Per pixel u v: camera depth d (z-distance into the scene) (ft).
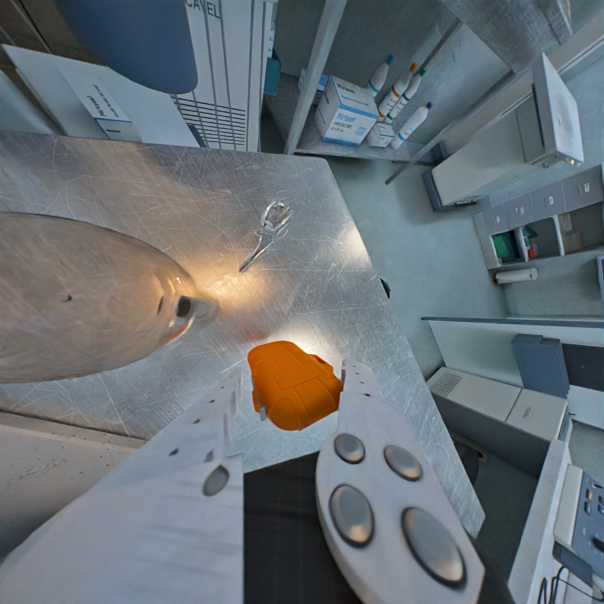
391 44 2.790
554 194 5.421
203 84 1.789
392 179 4.544
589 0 3.085
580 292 6.791
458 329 4.533
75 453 0.318
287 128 2.587
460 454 2.735
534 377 3.379
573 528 1.919
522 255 7.445
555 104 3.220
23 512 0.289
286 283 0.561
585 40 3.296
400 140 3.554
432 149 5.525
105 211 0.373
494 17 1.764
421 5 2.459
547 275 7.227
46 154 0.338
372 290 0.742
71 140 0.354
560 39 2.178
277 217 0.386
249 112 2.183
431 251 5.703
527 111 3.652
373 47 2.754
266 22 1.524
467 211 7.052
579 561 1.787
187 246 0.440
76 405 0.345
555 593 1.867
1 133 0.314
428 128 5.006
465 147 4.587
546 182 6.081
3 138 0.315
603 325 2.639
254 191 0.523
